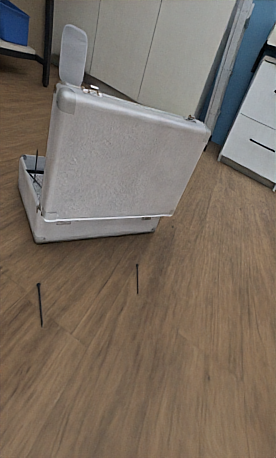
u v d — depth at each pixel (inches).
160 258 33.67
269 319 32.61
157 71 79.45
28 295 22.86
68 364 19.80
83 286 25.71
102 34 82.68
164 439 18.56
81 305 24.01
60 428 16.86
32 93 63.10
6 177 34.47
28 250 26.61
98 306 24.60
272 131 71.80
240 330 29.30
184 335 25.85
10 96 56.20
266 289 37.34
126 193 27.14
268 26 83.57
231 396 22.94
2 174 34.63
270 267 42.52
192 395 21.63
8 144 41.02
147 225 35.62
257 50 85.86
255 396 23.90
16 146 41.49
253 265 41.05
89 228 30.12
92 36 84.17
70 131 20.04
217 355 25.56
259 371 26.10
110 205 27.00
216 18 69.83
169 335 25.17
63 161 21.25
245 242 46.01
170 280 31.17
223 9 68.84
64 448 16.28
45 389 18.09
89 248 30.11
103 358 21.11
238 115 73.68
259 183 78.19
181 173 29.79
